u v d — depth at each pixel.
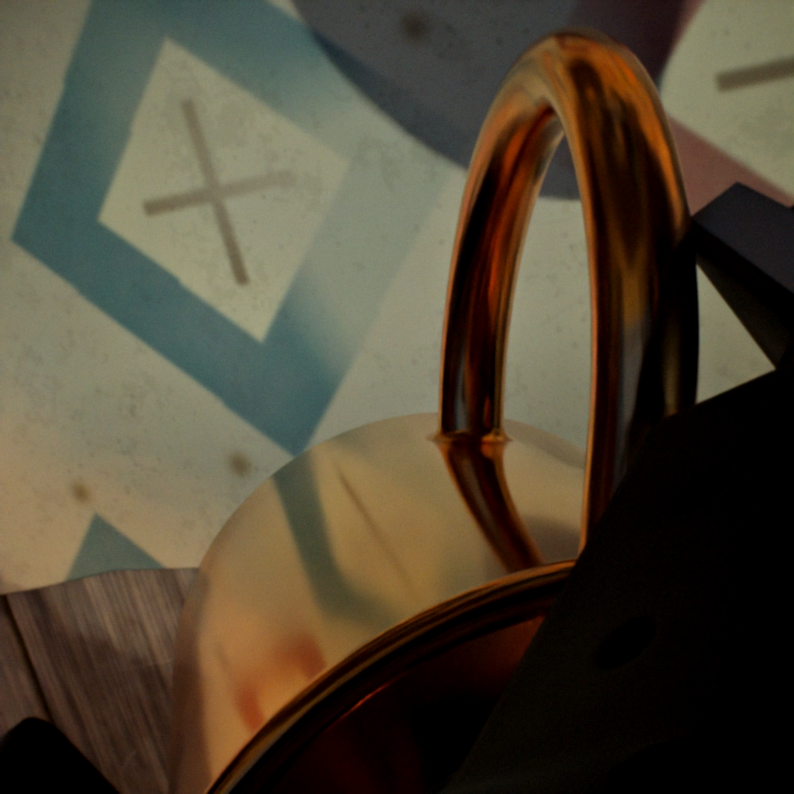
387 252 0.313
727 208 0.114
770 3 0.258
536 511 0.144
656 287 0.111
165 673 0.395
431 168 0.301
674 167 0.115
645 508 0.060
